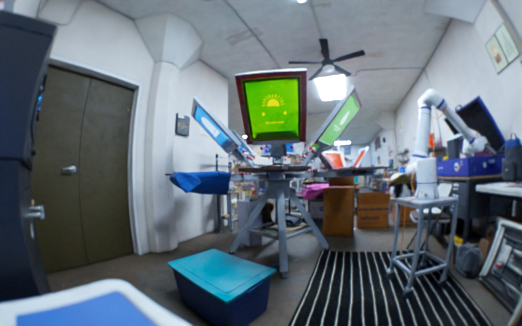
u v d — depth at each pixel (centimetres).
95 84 146.1
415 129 360.1
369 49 239.8
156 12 163.7
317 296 113.1
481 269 60.5
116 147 176.7
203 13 182.5
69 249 115.5
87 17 108.3
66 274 100.1
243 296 85.0
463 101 147.8
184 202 257.8
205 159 304.1
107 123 165.2
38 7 46.3
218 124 163.5
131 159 187.8
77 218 129.9
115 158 175.6
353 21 185.0
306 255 193.3
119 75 164.1
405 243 174.4
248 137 157.8
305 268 162.2
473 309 38.0
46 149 103.3
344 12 172.0
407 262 129.8
